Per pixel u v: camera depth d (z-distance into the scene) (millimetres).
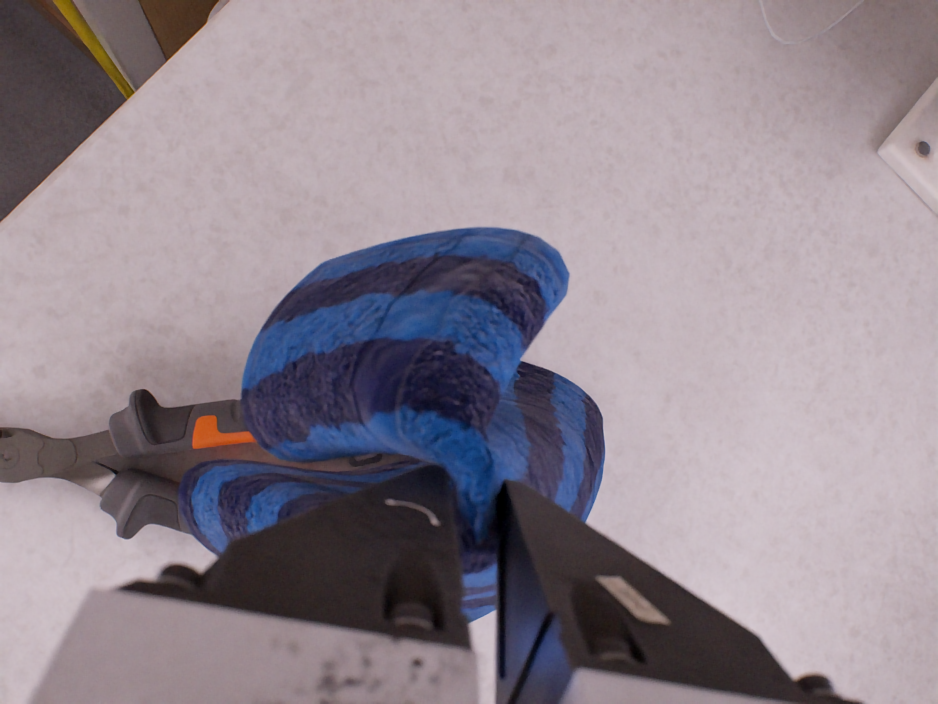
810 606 396
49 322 340
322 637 83
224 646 79
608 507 380
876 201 411
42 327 340
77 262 343
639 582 118
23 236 340
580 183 384
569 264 381
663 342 388
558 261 190
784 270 401
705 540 388
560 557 120
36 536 336
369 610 92
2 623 333
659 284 389
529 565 118
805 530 397
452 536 119
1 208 1184
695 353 391
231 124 357
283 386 187
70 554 338
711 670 97
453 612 96
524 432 224
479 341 157
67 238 343
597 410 370
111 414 343
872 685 400
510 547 137
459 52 376
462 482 141
